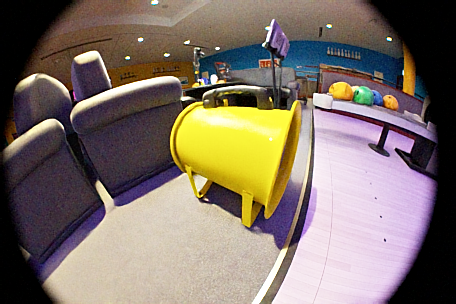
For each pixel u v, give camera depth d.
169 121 0.731
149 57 4.966
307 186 0.559
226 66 1.728
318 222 0.385
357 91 0.607
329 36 2.538
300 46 4.015
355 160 0.655
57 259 0.192
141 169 0.704
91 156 0.471
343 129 1.213
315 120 1.560
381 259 0.141
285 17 2.215
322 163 0.696
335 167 0.639
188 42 4.342
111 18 1.257
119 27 1.657
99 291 0.180
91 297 0.144
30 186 0.163
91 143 0.456
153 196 0.631
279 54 1.042
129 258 0.331
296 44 4.068
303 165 0.718
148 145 0.689
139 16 1.769
